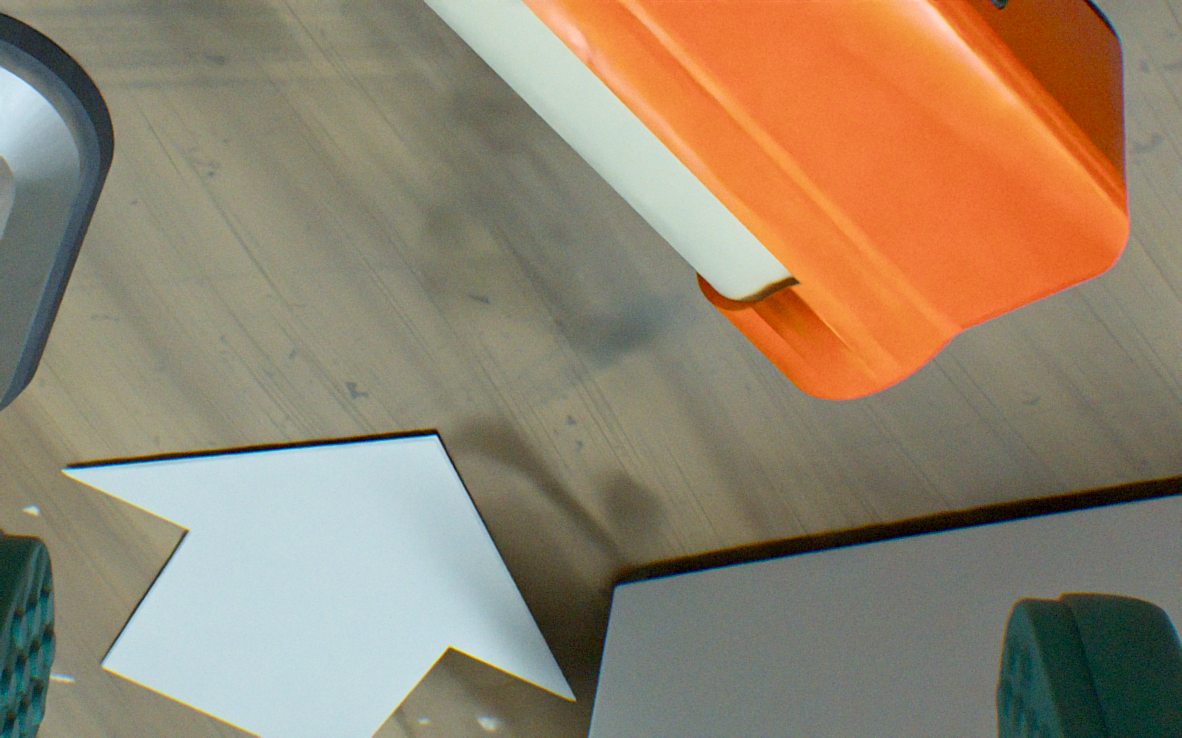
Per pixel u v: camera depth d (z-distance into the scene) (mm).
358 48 452
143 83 471
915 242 395
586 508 525
